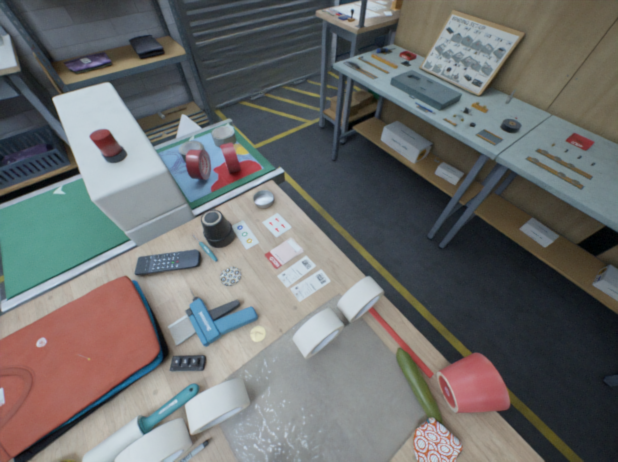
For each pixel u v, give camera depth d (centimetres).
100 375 52.8
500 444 51.9
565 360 144.2
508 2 134.4
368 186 219.6
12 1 161.7
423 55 182.2
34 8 168.9
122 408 54.1
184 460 48.9
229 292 69.3
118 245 89.2
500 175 127.3
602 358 145.0
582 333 152.9
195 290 69.4
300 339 54.3
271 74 295.9
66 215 95.5
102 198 66.3
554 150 124.1
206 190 104.0
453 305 161.3
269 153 241.9
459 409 50.2
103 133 68.2
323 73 221.7
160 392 55.9
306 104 292.5
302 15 275.1
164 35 220.0
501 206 176.5
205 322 62.3
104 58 183.8
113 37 201.5
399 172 230.5
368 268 175.0
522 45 138.6
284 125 268.2
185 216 87.0
